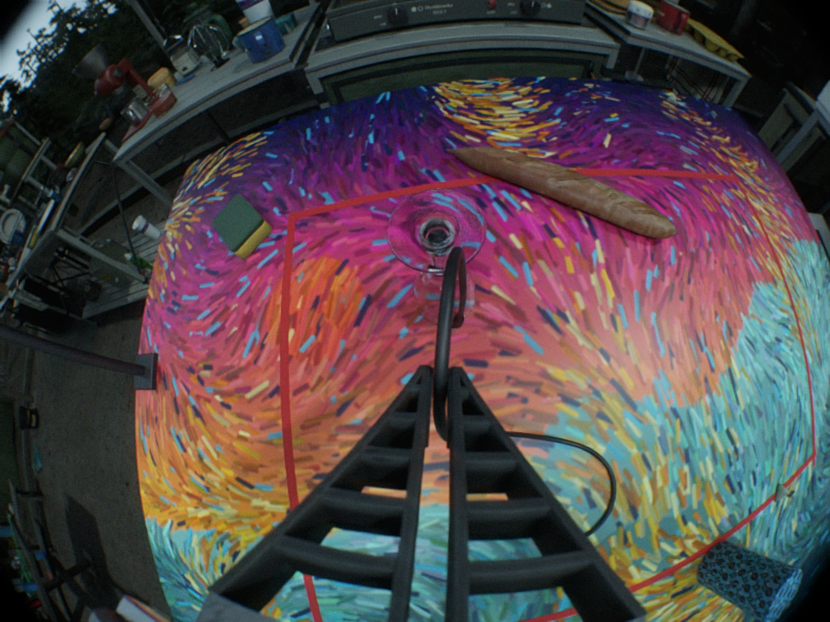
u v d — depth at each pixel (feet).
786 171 2.113
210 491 0.926
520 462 0.204
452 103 1.399
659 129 1.184
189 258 1.337
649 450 0.757
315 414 0.982
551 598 0.638
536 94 1.359
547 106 1.314
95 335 4.626
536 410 0.881
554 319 0.965
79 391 4.236
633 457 0.763
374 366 1.008
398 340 1.025
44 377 4.835
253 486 0.918
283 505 0.883
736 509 0.552
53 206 1.768
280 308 1.137
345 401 0.983
